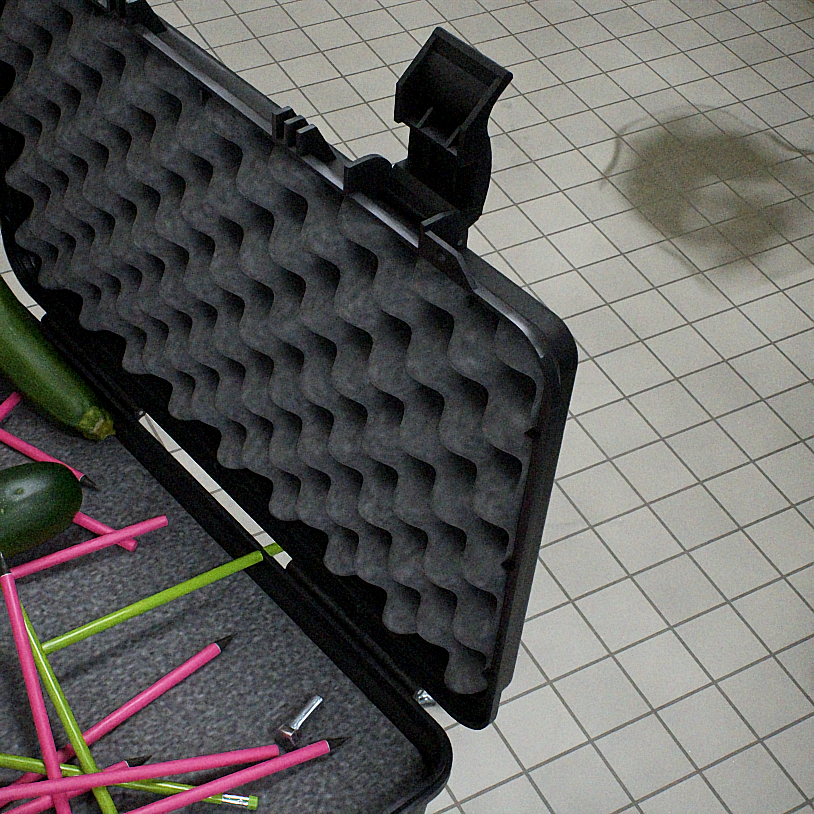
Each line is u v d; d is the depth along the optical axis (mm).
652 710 997
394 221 643
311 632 863
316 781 801
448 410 689
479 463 695
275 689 840
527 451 660
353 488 813
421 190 653
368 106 1483
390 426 746
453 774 953
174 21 1575
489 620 757
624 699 1002
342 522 816
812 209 1406
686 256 1344
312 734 821
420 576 788
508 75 606
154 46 731
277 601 882
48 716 819
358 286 706
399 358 708
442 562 756
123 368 971
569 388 633
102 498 933
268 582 881
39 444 962
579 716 990
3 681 833
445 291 644
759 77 1566
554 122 1483
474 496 694
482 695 796
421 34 1586
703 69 1570
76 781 756
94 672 841
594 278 1314
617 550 1094
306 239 704
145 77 778
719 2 1673
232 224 796
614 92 1528
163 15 1582
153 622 868
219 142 757
